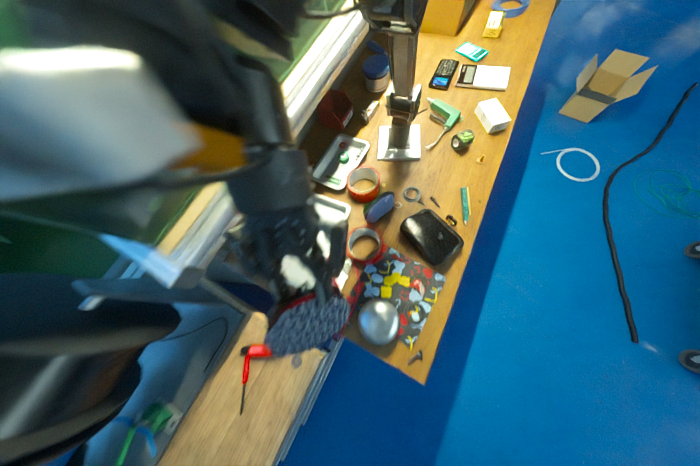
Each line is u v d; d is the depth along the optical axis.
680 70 1.586
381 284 0.514
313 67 0.398
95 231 0.241
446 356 1.188
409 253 0.530
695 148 1.372
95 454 0.471
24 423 0.264
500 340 1.175
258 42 0.115
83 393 0.306
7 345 0.234
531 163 1.512
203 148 0.097
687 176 1.320
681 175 1.328
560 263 1.262
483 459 1.020
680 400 0.986
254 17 0.107
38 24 0.069
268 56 0.140
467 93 0.682
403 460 1.063
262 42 0.116
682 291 1.126
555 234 1.322
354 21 0.430
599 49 1.773
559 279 1.233
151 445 0.453
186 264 0.293
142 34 0.073
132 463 0.453
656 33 1.739
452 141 0.603
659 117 1.483
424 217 0.530
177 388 0.493
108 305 0.380
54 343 0.263
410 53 0.357
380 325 0.430
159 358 0.524
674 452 0.933
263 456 0.432
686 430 0.950
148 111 0.052
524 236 1.347
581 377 1.068
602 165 1.428
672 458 0.928
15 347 0.236
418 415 1.116
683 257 1.177
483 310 1.238
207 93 0.096
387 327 0.429
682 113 1.467
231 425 0.460
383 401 1.161
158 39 0.077
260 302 0.746
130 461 0.455
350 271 0.538
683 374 1.015
